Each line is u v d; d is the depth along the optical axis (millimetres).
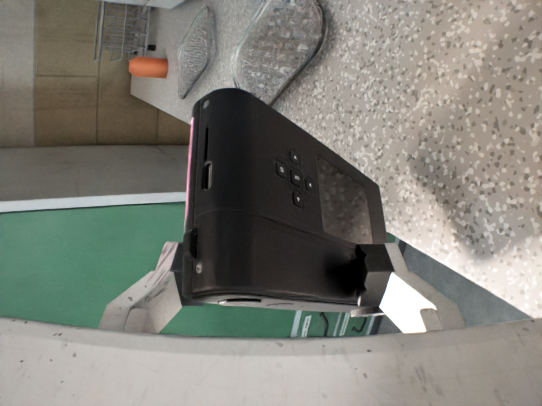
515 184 133
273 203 103
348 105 223
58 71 909
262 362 75
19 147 922
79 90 963
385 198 202
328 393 69
